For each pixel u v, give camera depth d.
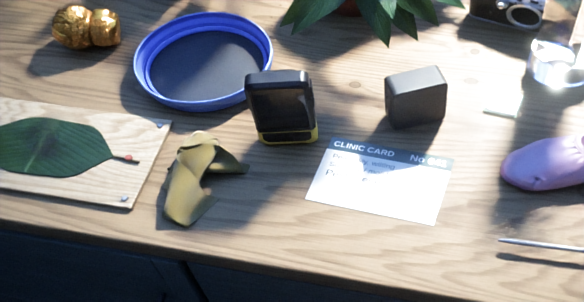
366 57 1.085
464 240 0.902
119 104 1.080
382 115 1.022
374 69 1.071
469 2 1.128
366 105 1.035
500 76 1.041
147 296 1.128
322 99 1.048
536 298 0.851
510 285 0.863
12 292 1.288
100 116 1.060
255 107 0.931
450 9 1.123
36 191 0.996
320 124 1.024
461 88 1.035
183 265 0.983
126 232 0.955
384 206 0.939
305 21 0.955
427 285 0.874
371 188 0.956
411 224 0.922
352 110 1.032
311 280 0.915
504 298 0.855
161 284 1.063
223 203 0.966
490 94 1.019
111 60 1.132
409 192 0.947
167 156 1.018
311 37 1.118
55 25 1.103
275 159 0.998
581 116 0.989
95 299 1.207
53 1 1.221
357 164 0.979
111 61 1.131
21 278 1.201
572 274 0.864
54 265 1.101
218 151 0.983
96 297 1.196
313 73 1.077
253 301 1.034
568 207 0.914
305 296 0.969
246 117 1.043
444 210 0.928
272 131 0.975
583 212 0.908
